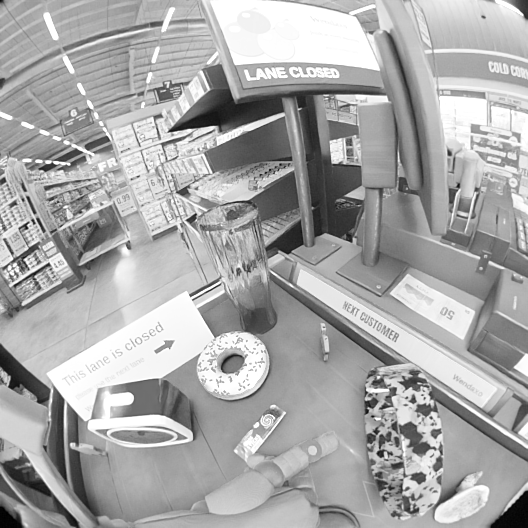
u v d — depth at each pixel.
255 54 0.266
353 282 0.380
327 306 0.337
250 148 0.463
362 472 0.136
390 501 0.076
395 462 0.123
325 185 0.590
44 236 2.171
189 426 0.203
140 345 0.282
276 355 0.294
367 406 0.192
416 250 0.351
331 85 0.321
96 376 0.244
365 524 0.084
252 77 0.276
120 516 0.101
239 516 0.058
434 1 1.736
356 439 0.169
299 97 0.509
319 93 0.326
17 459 0.292
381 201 0.324
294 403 0.227
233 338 0.297
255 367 0.249
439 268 0.317
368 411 0.188
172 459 0.180
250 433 0.195
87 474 0.143
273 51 0.273
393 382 0.135
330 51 0.302
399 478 0.101
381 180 0.296
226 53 0.254
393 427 0.164
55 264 2.231
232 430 0.210
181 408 0.206
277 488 0.081
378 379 0.195
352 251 0.467
